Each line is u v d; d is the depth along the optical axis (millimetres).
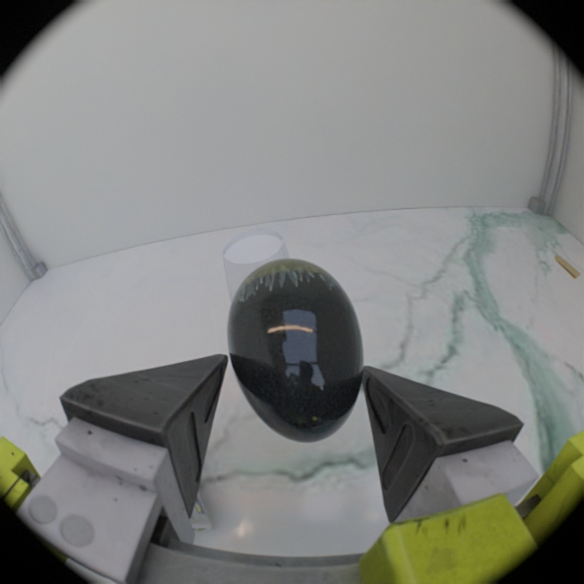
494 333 219
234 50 248
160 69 251
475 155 342
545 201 360
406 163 361
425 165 362
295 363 72
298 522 134
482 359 203
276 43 245
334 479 155
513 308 236
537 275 264
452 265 300
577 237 306
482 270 286
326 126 327
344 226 389
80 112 263
